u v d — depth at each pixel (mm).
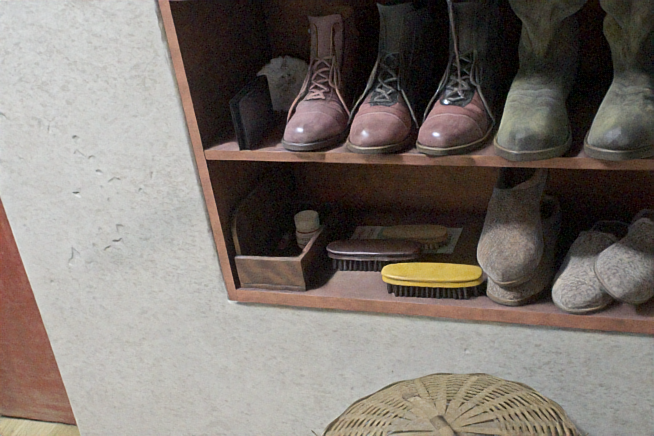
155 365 2123
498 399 1729
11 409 2821
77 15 1783
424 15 1765
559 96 1648
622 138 1520
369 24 1936
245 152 1792
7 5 1825
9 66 1887
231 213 1919
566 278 1736
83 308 2117
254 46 1971
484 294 1808
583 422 1819
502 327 1785
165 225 1937
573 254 1785
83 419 2280
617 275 1673
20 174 2000
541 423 1674
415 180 2059
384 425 1711
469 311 1787
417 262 1914
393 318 1856
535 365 1798
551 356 1778
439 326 1830
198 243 1931
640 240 1734
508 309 1759
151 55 1769
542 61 1672
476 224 2015
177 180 1877
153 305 2045
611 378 1756
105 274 2050
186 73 1760
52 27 1813
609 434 1812
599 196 1939
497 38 1756
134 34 1761
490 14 1715
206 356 2062
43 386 2731
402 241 1921
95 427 2279
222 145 1824
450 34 1738
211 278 1960
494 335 1798
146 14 1734
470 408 1858
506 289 1756
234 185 1925
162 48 1755
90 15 1774
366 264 1924
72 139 1915
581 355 1756
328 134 1741
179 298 2013
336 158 1735
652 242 1738
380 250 1906
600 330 1724
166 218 1928
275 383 2031
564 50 1686
